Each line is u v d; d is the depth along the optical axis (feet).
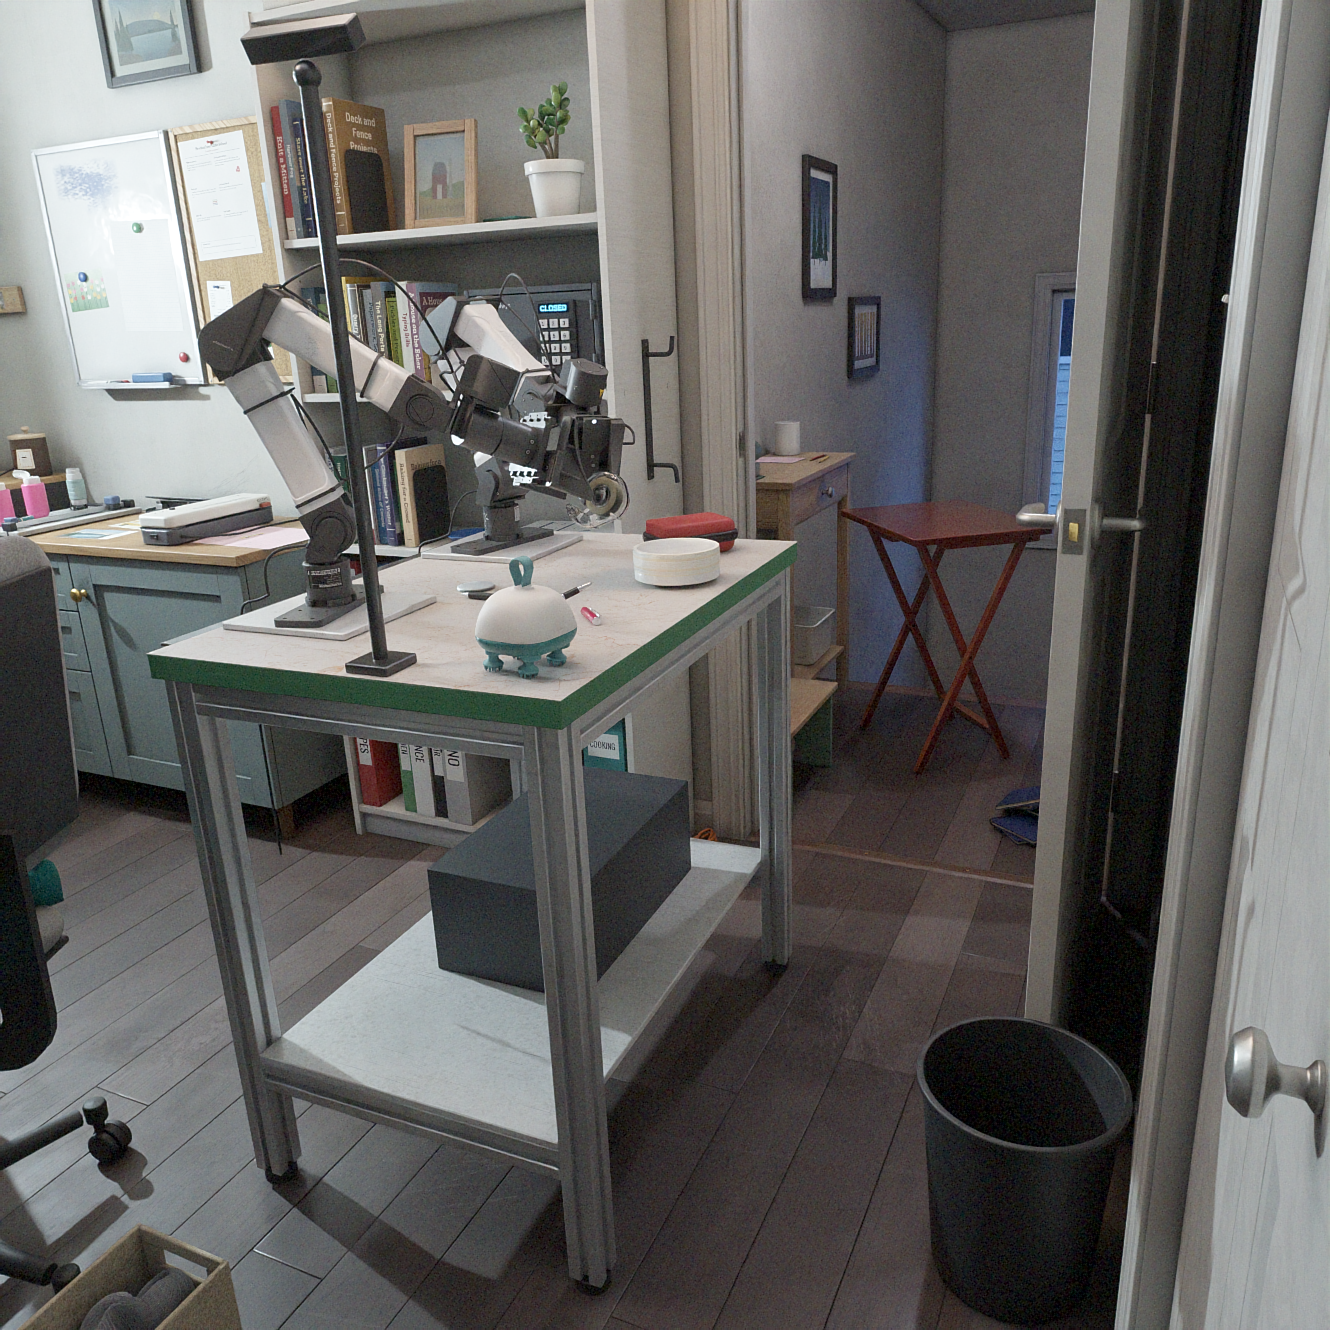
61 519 9.687
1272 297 2.690
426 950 5.897
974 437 18.704
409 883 8.203
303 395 7.946
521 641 3.922
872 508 10.292
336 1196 5.275
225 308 9.271
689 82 7.134
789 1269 4.764
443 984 5.586
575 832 4.083
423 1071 4.942
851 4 12.655
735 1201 5.141
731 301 7.417
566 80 7.401
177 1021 6.672
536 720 3.842
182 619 8.548
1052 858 4.860
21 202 9.968
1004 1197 4.233
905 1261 4.780
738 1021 6.441
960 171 17.586
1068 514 4.405
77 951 7.485
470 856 5.650
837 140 12.657
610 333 6.771
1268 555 2.860
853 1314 4.540
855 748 10.346
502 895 5.391
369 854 8.681
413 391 4.672
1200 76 5.942
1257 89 2.753
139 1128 5.784
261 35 3.549
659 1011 6.567
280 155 7.489
